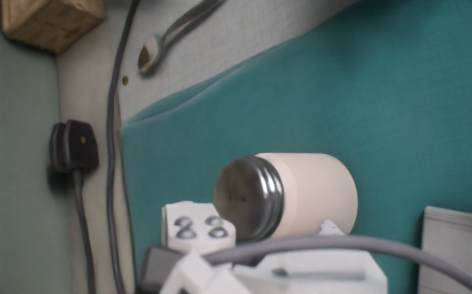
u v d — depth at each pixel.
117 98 0.488
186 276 0.087
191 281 0.087
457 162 0.282
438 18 0.295
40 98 0.529
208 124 0.399
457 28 0.288
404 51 0.306
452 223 0.270
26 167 0.493
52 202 0.507
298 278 0.121
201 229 0.140
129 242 0.456
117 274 0.454
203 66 0.414
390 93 0.309
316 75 0.342
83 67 0.529
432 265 0.116
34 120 0.515
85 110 0.519
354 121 0.322
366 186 0.313
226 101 0.390
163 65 0.445
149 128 0.443
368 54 0.320
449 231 0.271
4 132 0.483
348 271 0.126
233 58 0.395
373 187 0.310
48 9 0.477
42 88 0.535
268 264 0.128
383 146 0.309
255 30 0.384
